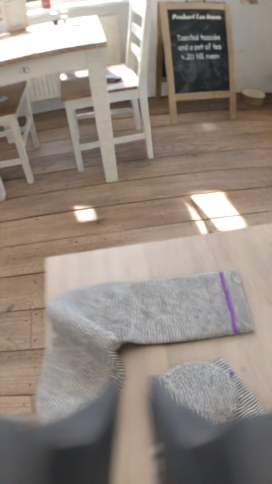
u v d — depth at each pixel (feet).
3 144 7.087
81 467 0.180
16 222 5.336
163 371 1.136
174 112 6.838
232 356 1.147
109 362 1.123
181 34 5.905
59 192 5.742
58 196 5.671
